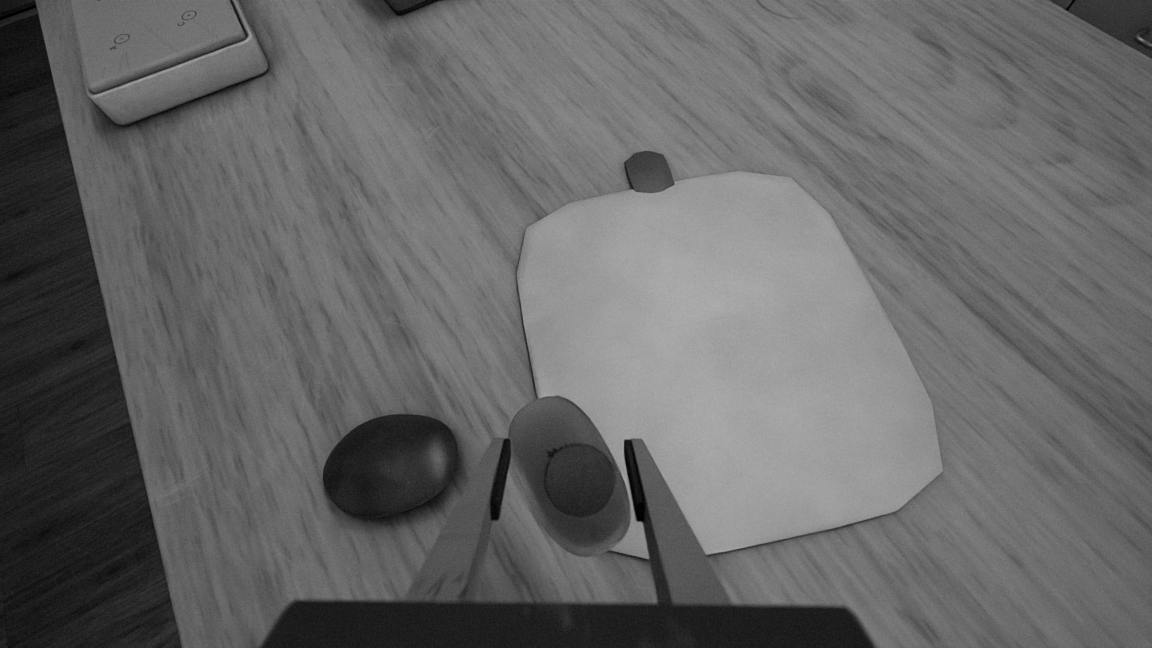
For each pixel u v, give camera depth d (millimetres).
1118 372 287
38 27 2002
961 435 276
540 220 348
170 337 327
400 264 342
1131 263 315
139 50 399
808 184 354
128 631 1071
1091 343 295
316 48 444
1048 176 347
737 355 298
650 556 127
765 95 393
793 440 275
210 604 259
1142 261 316
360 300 332
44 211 1587
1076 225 329
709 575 107
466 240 348
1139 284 309
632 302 316
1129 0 1086
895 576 249
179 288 343
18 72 1888
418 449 270
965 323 304
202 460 291
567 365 301
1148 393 281
